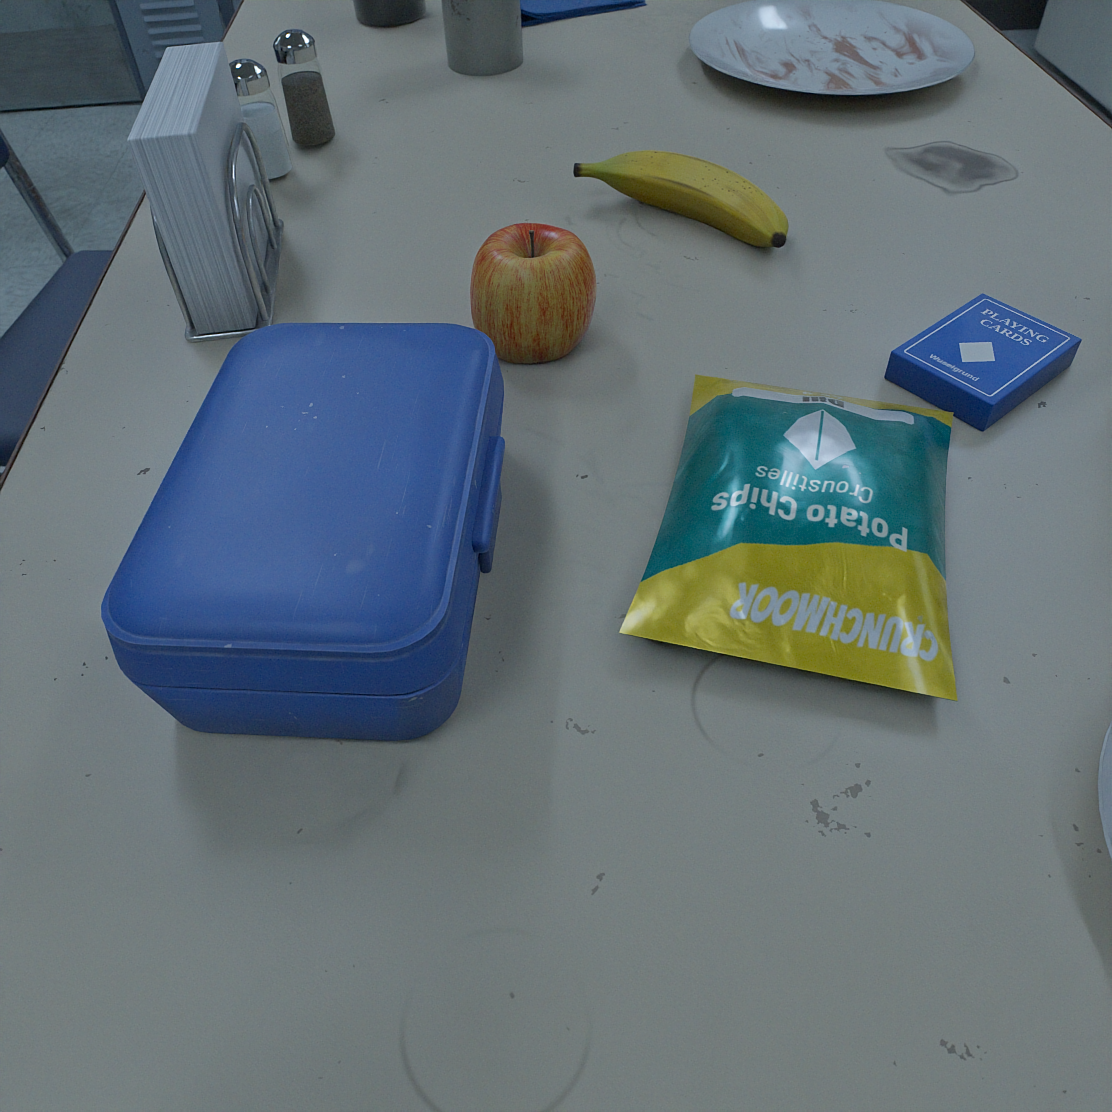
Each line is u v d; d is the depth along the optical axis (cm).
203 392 54.5
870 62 84.8
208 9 237.6
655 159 65.4
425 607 33.4
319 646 32.8
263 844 35.1
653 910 32.9
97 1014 31.0
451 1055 29.9
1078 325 56.2
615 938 32.3
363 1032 30.4
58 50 267.0
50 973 32.0
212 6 237.2
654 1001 30.8
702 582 39.7
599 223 66.6
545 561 44.5
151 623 33.2
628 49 90.2
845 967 31.3
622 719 38.3
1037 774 35.9
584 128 77.8
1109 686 38.5
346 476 37.9
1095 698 38.2
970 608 41.6
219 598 33.7
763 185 69.8
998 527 45.0
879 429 44.6
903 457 42.8
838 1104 28.5
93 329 59.6
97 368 56.6
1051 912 32.3
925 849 34.0
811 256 62.6
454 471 38.2
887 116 77.7
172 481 38.2
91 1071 29.8
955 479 47.3
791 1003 30.6
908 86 77.8
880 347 55.3
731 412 45.6
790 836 34.6
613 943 32.2
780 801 35.6
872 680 37.6
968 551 44.0
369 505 36.7
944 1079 28.9
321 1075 29.6
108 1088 29.5
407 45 93.2
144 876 34.3
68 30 263.1
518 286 50.9
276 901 33.6
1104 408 50.8
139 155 49.4
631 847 34.5
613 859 34.2
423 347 43.9
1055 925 32.0
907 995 30.6
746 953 31.8
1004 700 38.3
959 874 33.3
